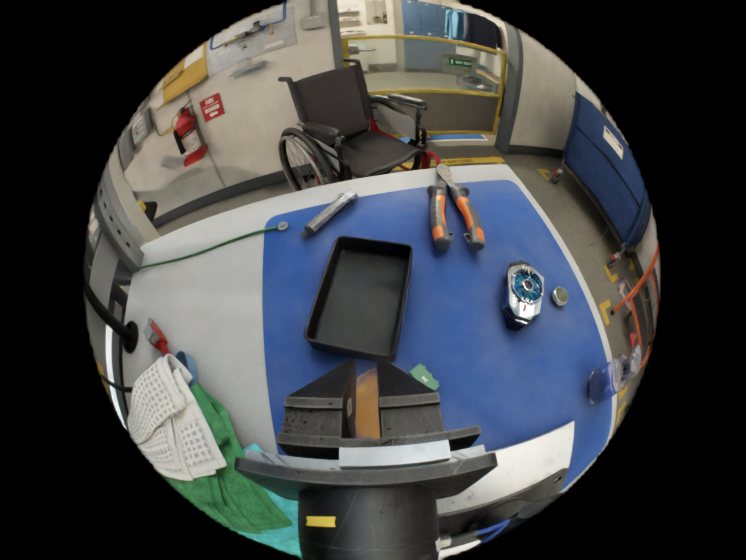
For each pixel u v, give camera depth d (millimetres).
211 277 335
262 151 1590
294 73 1168
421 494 75
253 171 1704
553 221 1542
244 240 366
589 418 195
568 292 291
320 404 102
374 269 319
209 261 351
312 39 977
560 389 228
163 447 140
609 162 1000
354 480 72
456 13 1541
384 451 82
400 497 71
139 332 290
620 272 1288
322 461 83
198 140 1257
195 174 1540
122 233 297
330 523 59
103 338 208
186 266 350
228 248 361
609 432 160
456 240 342
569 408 212
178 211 1736
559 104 1441
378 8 2302
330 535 54
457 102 1684
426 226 356
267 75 1122
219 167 1576
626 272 1282
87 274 196
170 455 137
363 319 287
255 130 1436
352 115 1325
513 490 165
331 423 96
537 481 162
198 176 1565
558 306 282
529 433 208
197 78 897
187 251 366
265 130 1461
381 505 67
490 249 332
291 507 166
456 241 341
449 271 318
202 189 1673
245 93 1179
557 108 1490
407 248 307
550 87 1290
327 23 883
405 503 69
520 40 871
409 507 68
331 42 1028
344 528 57
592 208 1630
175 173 1451
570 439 181
